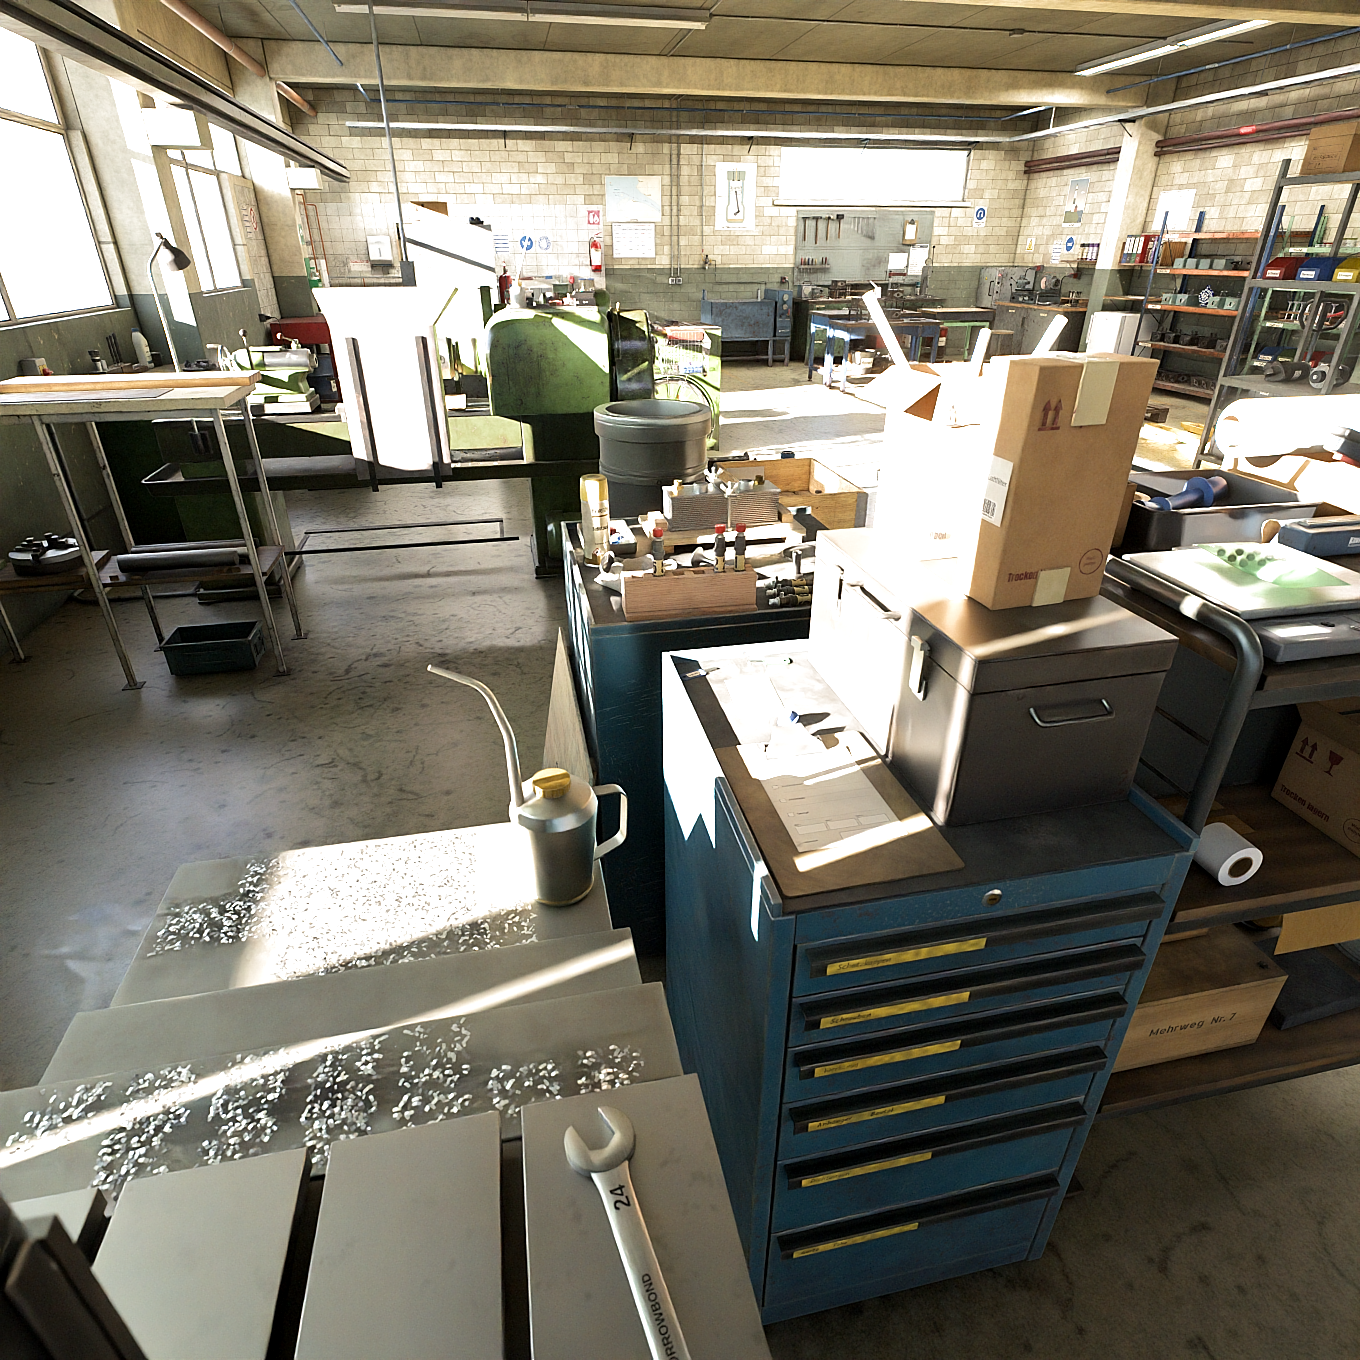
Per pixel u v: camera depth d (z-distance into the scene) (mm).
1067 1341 1331
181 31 6675
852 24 7328
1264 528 1397
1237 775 1496
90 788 2703
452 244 8241
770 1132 1094
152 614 3563
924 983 1009
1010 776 1025
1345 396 1538
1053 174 11933
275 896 1004
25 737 2986
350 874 1041
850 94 9070
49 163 4813
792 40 7979
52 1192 655
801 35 7792
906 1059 1044
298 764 2826
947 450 1152
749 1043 1078
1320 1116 1674
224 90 7688
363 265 11222
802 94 8987
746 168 11635
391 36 7791
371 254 11074
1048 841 1018
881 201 12180
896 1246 1311
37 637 3757
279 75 7993
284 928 958
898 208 12301
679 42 8000
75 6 3562
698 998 1441
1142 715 1027
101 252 5058
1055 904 997
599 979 868
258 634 3525
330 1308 548
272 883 1027
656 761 1784
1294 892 1259
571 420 4196
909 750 1118
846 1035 1031
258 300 8113
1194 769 1465
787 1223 1210
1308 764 1398
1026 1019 1069
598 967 882
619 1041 779
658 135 11233
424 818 2556
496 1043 777
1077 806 1079
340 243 11051
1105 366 935
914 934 960
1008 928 968
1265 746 1476
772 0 6689
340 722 3076
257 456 3358
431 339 3647
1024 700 972
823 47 8261
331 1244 584
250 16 7111
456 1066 756
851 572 1242
